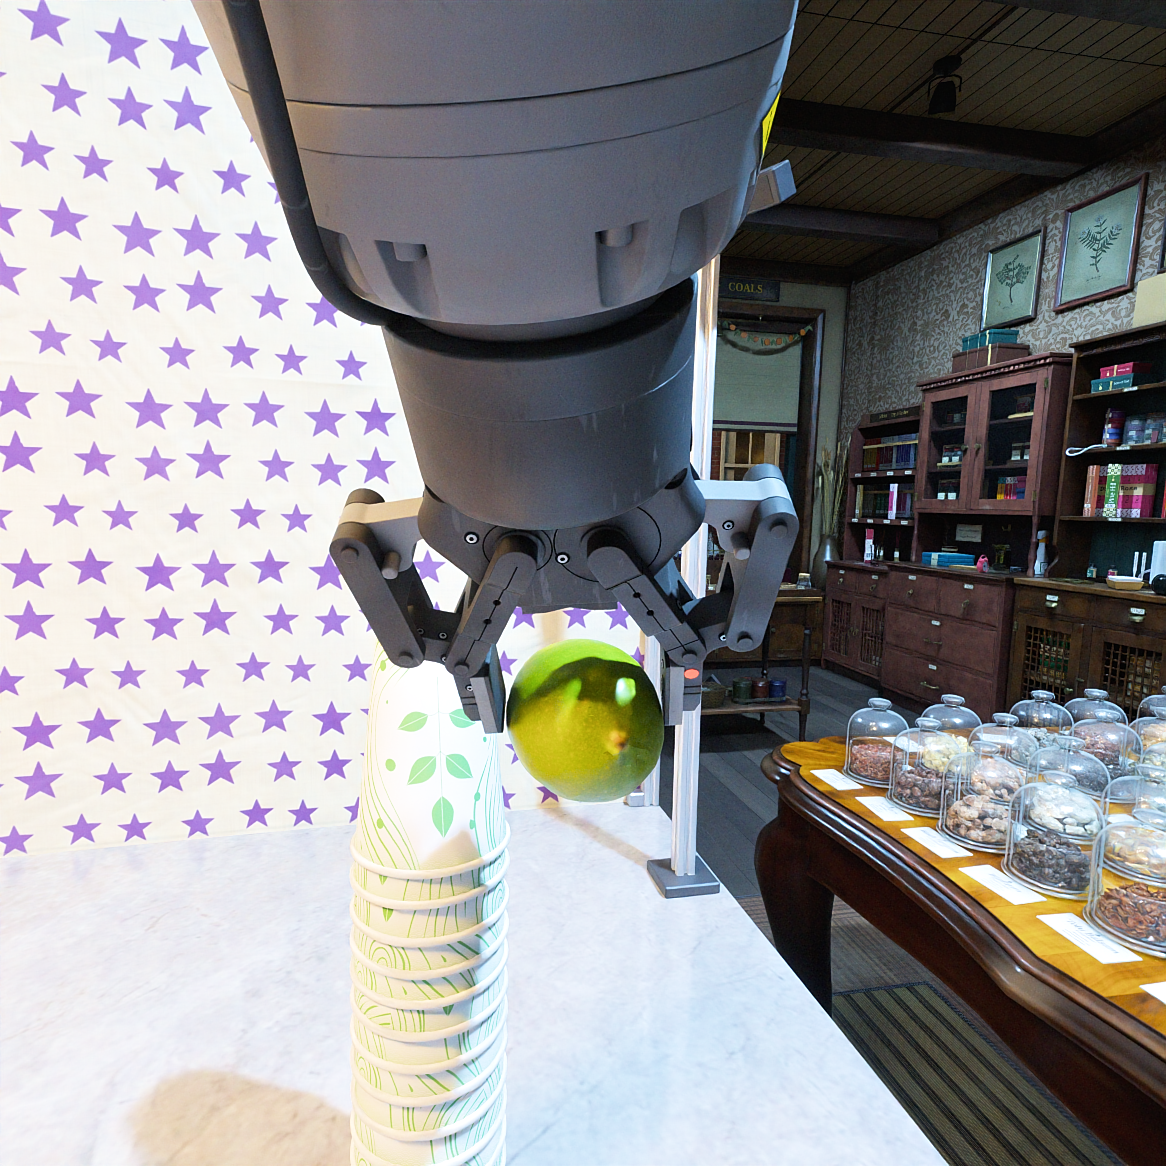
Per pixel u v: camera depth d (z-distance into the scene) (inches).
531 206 4.50
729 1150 18.24
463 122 4.15
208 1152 18.05
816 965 49.40
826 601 208.33
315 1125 18.75
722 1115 19.22
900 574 171.34
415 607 10.05
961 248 175.99
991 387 152.38
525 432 6.16
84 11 29.23
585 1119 18.99
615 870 31.32
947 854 35.60
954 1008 69.74
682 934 26.88
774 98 5.16
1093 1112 28.44
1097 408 139.00
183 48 30.07
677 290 6.43
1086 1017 25.81
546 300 5.04
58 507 30.90
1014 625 141.13
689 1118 19.10
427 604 10.11
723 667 207.84
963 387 159.82
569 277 4.91
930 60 117.23
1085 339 144.58
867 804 41.15
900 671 171.66
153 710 32.64
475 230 4.62
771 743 144.28
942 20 108.12
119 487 31.31
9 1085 20.10
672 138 4.48
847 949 78.26
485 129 4.17
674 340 6.23
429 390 6.24
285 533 33.00
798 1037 22.00
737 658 206.70
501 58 3.93
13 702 31.39
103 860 31.76
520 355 5.75
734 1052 21.33
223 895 29.04
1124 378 129.32
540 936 26.57
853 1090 20.17
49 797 32.14
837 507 216.41
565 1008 22.93
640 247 4.97
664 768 129.40
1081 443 139.17
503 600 8.68
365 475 33.48
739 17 4.30
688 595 10.00
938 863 34.78
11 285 29.67
